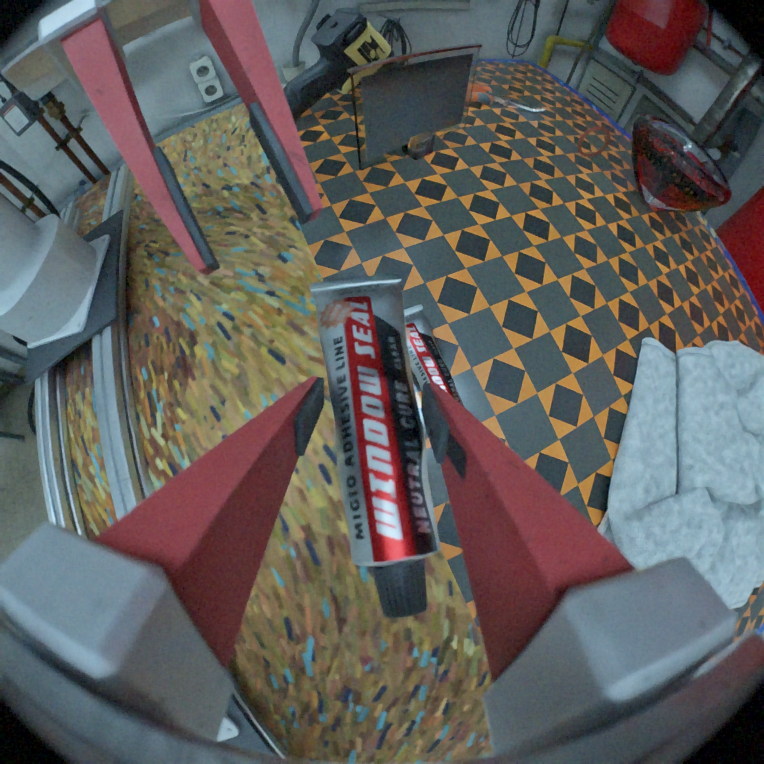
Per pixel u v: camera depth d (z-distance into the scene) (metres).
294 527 0.224
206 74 0.590
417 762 0.149
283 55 0.656
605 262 0.279
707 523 0.146
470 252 0.283
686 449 0.190
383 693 0.179
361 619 0.201
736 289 0.270
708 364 0.202
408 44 0.733
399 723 0.167
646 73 0.635
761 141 0.450
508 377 0.249
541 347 0.255
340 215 0.301
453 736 0.159
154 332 0.275
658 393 0.226
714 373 0.196
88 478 0.235
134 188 0.350
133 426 0.239
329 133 0.347
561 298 0.268
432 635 0.195
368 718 0.170
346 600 0.206
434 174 0.316
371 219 0.298
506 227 0.292
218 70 0.616
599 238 0.289
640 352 0.247
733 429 0.164
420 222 0.295
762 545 0.161
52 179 0.590
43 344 0.241
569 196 0.307
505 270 0.277
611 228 0.293
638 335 0.255
